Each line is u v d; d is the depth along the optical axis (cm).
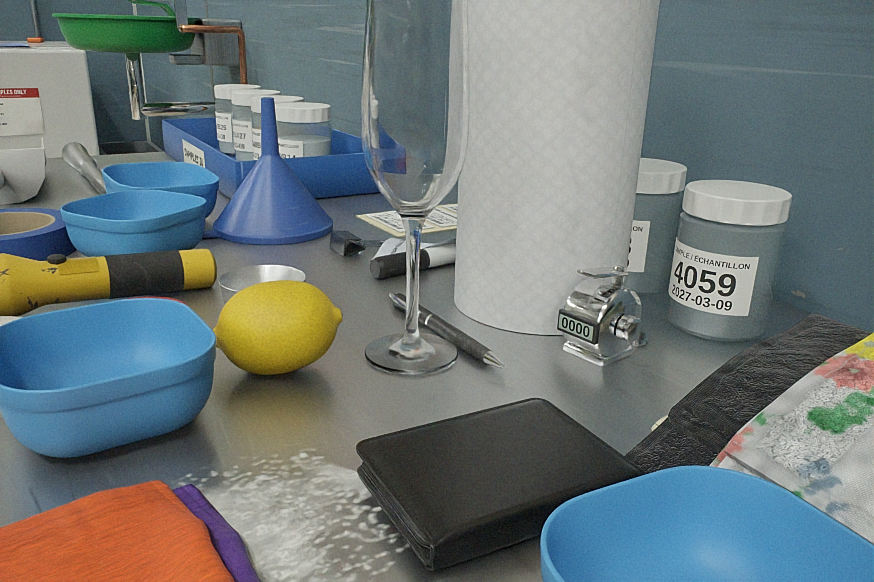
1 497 31.1
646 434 37.4
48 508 30.5
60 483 32.1
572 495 29.6
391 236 70.7
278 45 148.1
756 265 46.8
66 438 31.8
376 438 33.3
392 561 28.1
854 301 52.1
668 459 33.1
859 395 30.0
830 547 23.8
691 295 48.9
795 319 53.1
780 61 54.2
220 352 45.2
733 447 30.1
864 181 50.2
